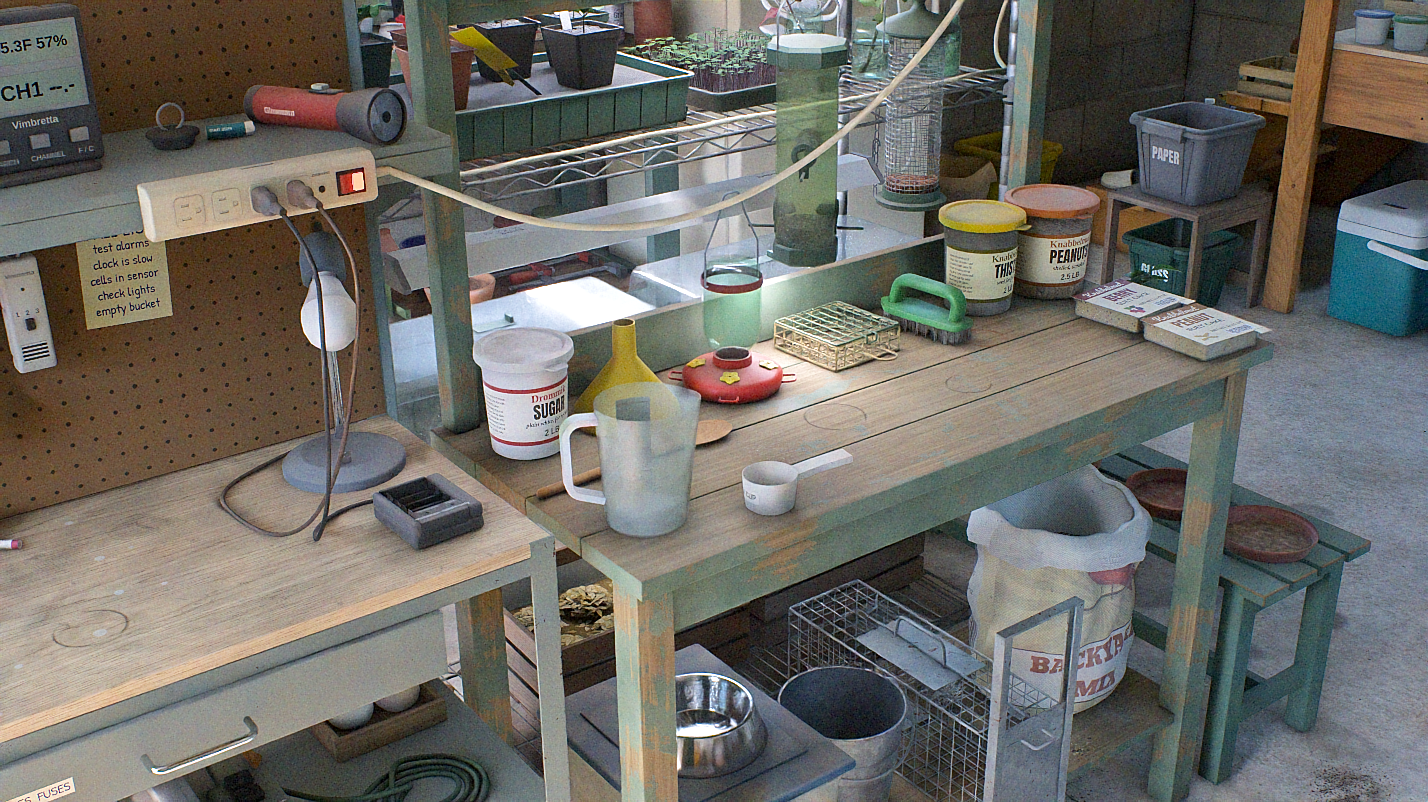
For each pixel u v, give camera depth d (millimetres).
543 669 1719
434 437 2010
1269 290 4757
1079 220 2444
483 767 1875
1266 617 3137
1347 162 5663
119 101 1643
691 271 4433
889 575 2915
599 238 2332
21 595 1562
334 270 1644
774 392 2103
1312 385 4225
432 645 1608
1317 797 2612
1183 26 6179
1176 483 2803
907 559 2948
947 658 2371
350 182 1527
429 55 1805
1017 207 2374
